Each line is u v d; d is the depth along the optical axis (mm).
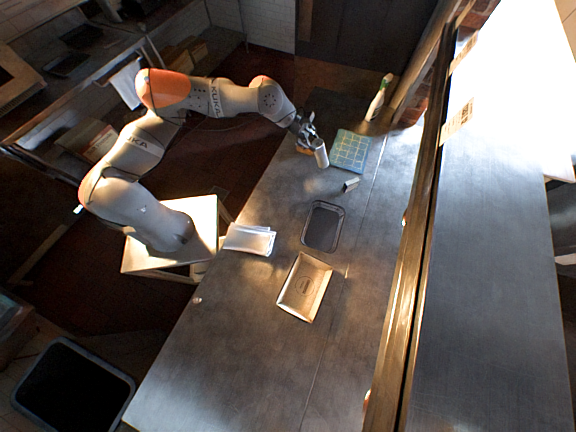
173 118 761
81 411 907
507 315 380
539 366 347
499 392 331
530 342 362
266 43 3071
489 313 381
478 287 400
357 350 773
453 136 569
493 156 542
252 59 3134
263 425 677
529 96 653
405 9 1287
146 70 636
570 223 1466
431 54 928
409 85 1157
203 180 2192
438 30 944
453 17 831
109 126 1920
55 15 1663
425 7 1253
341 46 1569
